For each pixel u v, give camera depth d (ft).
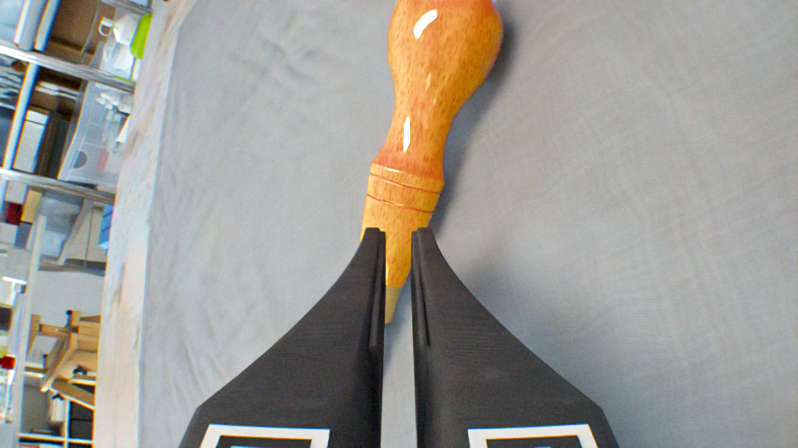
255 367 0.225
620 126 0.400
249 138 0.970
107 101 4.815
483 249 0.489
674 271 0.350
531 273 0.443
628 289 0.374
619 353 0.368
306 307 0.694
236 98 1.077
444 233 0.532
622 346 0.367
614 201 0.396
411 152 0.496
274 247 0.798
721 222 0.331
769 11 0.325
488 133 0.516
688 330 0.333
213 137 1.132
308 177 0.765
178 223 1.190
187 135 1.295
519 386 0.211
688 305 0.337
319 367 0.226
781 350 0.284
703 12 0.366
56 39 5.399
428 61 0.470
